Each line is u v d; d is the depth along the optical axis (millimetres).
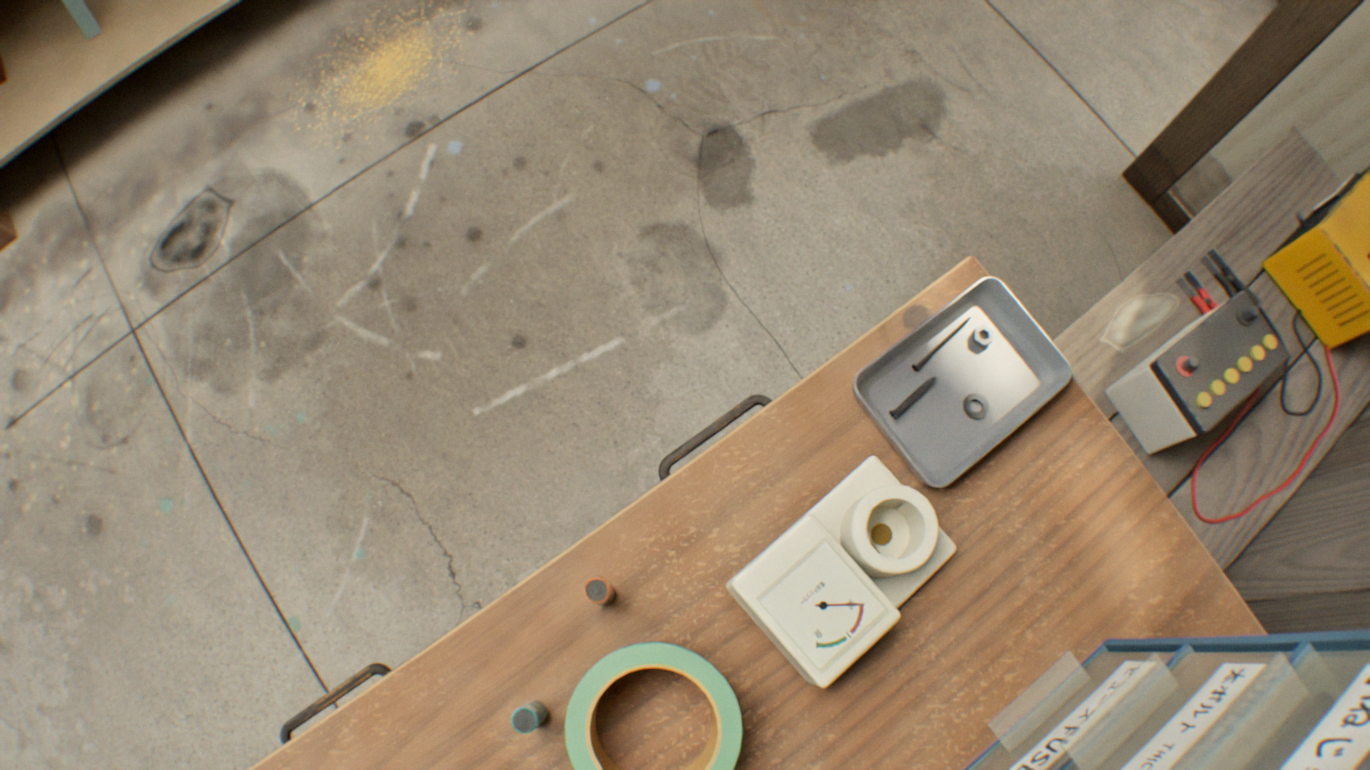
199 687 1224
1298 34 1027
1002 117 1549
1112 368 926
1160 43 1621
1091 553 530
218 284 1418
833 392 557
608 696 500
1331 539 722
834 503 525
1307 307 927
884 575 497
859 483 528
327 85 1536
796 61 1570
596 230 1460
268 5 1593
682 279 1438
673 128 1521
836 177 1501
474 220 1461
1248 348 812
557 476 1340
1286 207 997
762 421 551
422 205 1467
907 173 1507
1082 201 1504
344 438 1347
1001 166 1518
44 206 1458
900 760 492
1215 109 1238
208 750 1196
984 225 1482
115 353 1377
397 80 1541
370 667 621
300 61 1553
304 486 1323
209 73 1545
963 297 559
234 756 1196
